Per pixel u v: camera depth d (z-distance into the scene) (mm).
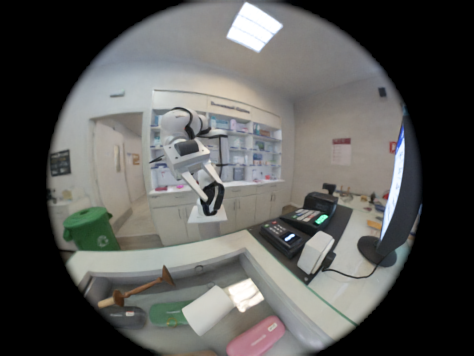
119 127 1909
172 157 206
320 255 177
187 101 1131
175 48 796
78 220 419
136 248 1064
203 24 505
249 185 1600
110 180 1283
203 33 643
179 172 210
